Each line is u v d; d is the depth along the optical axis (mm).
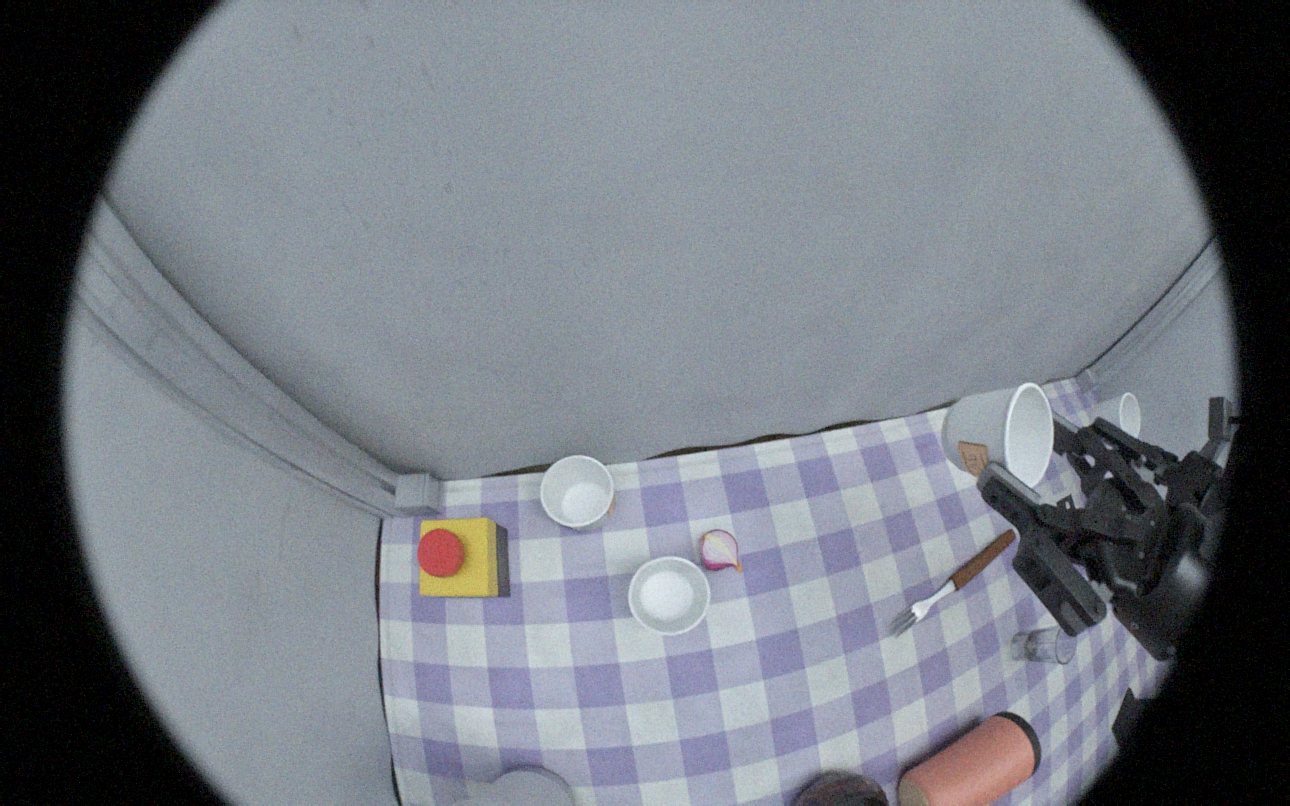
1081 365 401
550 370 234
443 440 289
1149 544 69
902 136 117
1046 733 168
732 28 83
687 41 87
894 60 86
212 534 129
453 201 126
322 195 103
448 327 189
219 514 140
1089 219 138
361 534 301
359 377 198
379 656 394
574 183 126
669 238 160
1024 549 117
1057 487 337
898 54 84
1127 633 194
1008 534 299
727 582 316
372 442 278
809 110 110
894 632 270
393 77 77
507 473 1188
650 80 97
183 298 99
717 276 188
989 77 81
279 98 63
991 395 167
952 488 351
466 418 271
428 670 262
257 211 93
